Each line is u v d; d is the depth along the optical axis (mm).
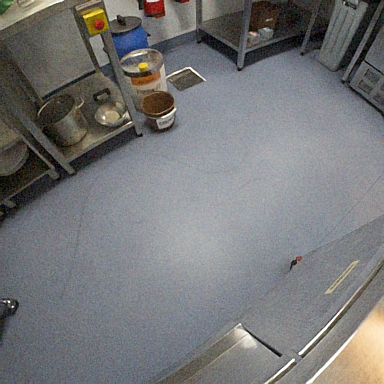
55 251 1094
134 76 1244
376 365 151
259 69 1751
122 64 1283
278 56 1855
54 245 1108
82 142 1221
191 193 1235
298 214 1165
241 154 1348
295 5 2072
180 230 1141
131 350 886
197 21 1758
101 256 1083
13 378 784
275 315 494
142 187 1258
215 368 424
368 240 440
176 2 1558
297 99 1578
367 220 1134
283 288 689
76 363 849
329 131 1433
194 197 1224
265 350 348
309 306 389
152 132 1443
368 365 152
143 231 1141
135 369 848
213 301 983
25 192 1262
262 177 1273
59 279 1027
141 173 1301
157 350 888
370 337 164
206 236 1124
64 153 1189
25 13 564
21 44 1131
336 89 1650
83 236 1132
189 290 1007
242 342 476
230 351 471
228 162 1323
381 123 1483
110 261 1072
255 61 1808
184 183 1264
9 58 1039
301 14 1947
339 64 1693
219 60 1814
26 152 1123
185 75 1719
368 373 149
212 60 1815
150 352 883
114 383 816
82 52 1454
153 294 1001
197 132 1433
